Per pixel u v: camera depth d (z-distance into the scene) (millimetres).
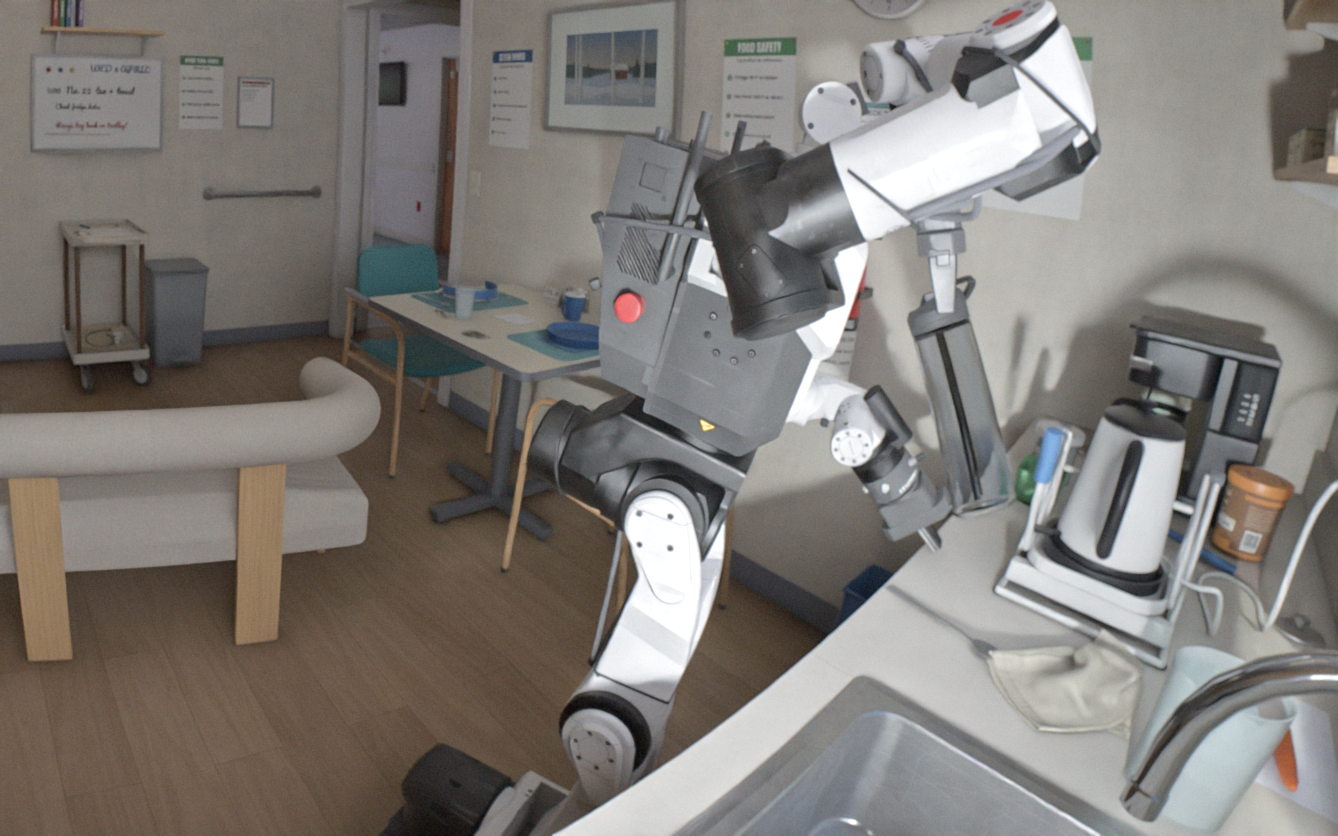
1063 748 394
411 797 1081
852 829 514
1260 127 698
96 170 4223
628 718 798
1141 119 939
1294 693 138
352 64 4631
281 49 4545
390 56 8837
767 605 1866
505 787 1059
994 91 372
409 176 8548
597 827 484
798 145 683
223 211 4551
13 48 3948
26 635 1754
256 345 4675
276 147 4624
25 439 1633
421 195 8324
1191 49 819
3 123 3987
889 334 1593
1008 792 383
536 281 3057
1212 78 783
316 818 1306
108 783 1382
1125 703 402
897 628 647
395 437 2898
